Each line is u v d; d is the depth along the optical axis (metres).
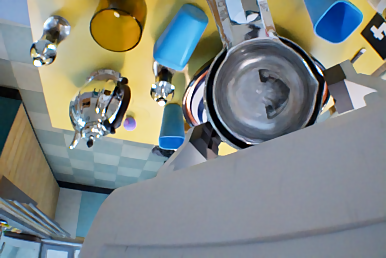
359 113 0.064
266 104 0.128
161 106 0.602
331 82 0.096
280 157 0.074
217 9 0.112
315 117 0.113
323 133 0.068
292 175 0.066
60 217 3.097
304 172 0.063
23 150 1.672
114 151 2.477
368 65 0.471
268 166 0.074
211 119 0.125
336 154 0.060
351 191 0.050
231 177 0.082
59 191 3.271
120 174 3.060
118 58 0.459
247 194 0.072
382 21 0.347
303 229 0.052
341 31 0.307
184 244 0.075
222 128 0.132
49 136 2.184
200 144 0.141
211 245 0.069
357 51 0.439
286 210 0.059
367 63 0.466
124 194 0.126
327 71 0.103
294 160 0.069
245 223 0.065
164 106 0.602
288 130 0.118
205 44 0.438
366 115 0.061
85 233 3.124
